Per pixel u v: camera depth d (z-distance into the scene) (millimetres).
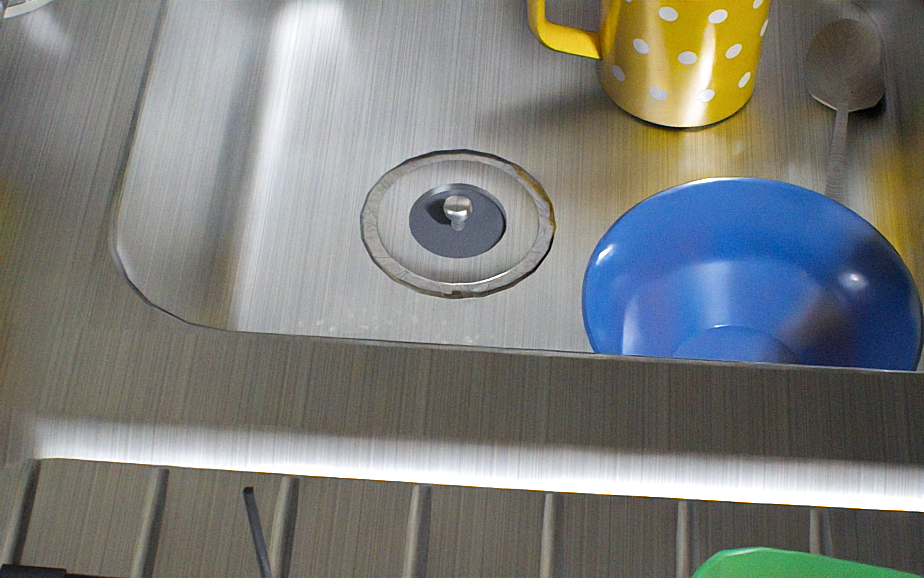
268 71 920
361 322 832
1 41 732
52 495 612
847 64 931
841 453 618
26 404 626
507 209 872
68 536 603
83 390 630
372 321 833
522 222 868
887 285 786
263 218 866
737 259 824
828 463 616
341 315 835
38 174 689
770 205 811
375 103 914
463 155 893
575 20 950
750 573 537
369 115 909
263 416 625
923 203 835
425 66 929
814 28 949
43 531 604
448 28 946
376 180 884
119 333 645
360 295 842
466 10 954
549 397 631
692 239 817
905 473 615
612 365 640
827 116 912
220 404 628
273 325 830
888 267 785
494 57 934
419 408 628
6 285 657
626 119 909
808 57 924
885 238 789
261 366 637
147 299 658
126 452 621
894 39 918
